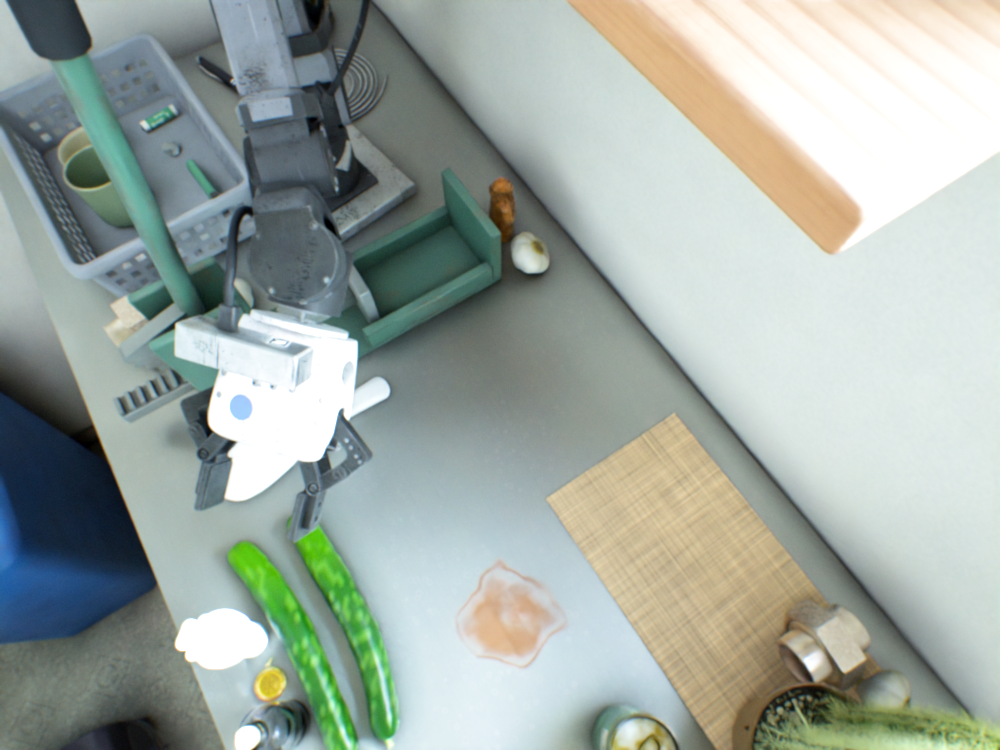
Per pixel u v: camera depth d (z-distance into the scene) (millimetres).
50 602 1090
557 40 574
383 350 693
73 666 1281
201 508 501
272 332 477
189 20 869
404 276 724
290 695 554
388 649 569
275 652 568
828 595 590
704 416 663
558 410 665
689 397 672
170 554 603
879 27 183
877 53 179
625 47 200
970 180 320
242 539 609
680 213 547
